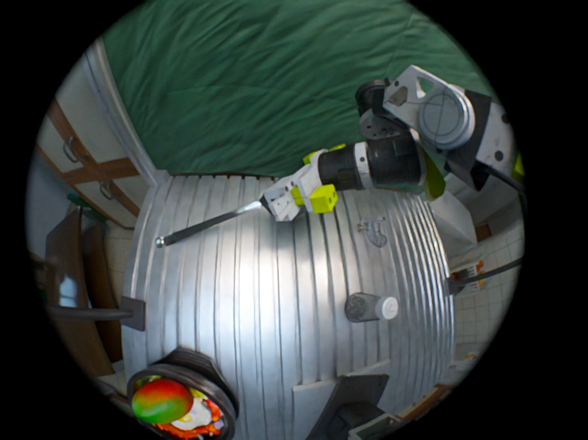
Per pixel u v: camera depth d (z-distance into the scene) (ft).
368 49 0.422
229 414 0.339
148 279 0.792
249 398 0.535
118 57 0.299
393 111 0.347
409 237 1.218
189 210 1.042
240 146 1.008
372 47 0.408
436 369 0.567
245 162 1.141
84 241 2.591
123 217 2.739
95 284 2.232
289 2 0.267
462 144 0.175
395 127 0.471
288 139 0.945
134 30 0.221
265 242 1.013
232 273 0.896
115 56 0.284
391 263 1.074
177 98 0.626
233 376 0.601
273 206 0.535
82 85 0.462
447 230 2.228
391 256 1.085
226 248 0.960
